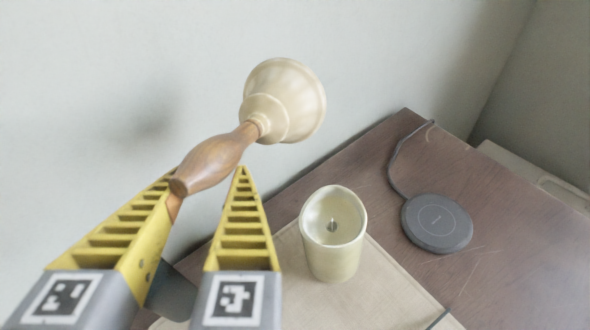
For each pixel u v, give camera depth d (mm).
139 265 127
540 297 381
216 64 326
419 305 386
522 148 1002
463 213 451
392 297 395
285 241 459
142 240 130
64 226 331
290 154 509
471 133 1132
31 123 254
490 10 640
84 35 241
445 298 392
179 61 300
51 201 305
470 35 653
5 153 256
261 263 123
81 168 304
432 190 491
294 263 437
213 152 168
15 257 318
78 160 297
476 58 747
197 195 431
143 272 131
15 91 235
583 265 399
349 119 557
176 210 164
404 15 473
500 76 934
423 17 507
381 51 493
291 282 421
